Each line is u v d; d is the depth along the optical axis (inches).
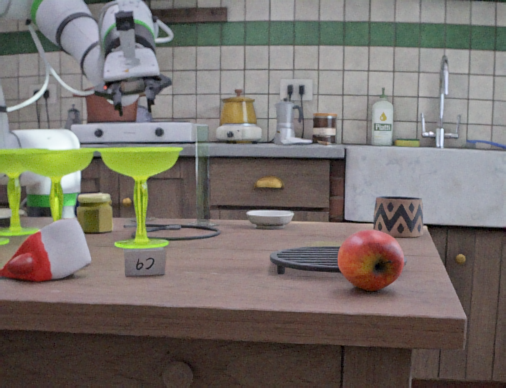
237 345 33.56
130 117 109.66
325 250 41.99
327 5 115.95
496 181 96.04
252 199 101.91
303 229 56.28
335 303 31.94
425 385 107.98
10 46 123.07
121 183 103.39
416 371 105.18
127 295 32.90
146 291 33.77
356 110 119.59
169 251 45.23
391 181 97.66
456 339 30.20
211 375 34.05
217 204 102.61
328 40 117.31
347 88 118.91
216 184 101.95
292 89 118.67
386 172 97.43
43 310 31.95
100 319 31.74
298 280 36.75
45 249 35.60
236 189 101.82
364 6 115.31
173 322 31.39
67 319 31.92
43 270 35.66
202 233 53.30
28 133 69.75
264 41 118.48
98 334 34.20
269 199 101.65
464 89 116.78
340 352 33.10
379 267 33.73
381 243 33.23
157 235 52.12
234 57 119.62
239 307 30.99
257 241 49.66
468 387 107.32
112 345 34.25
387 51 116.72
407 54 116.47
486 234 99.44
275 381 33.77
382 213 52.85
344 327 30.61
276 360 33.52
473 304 101.96
